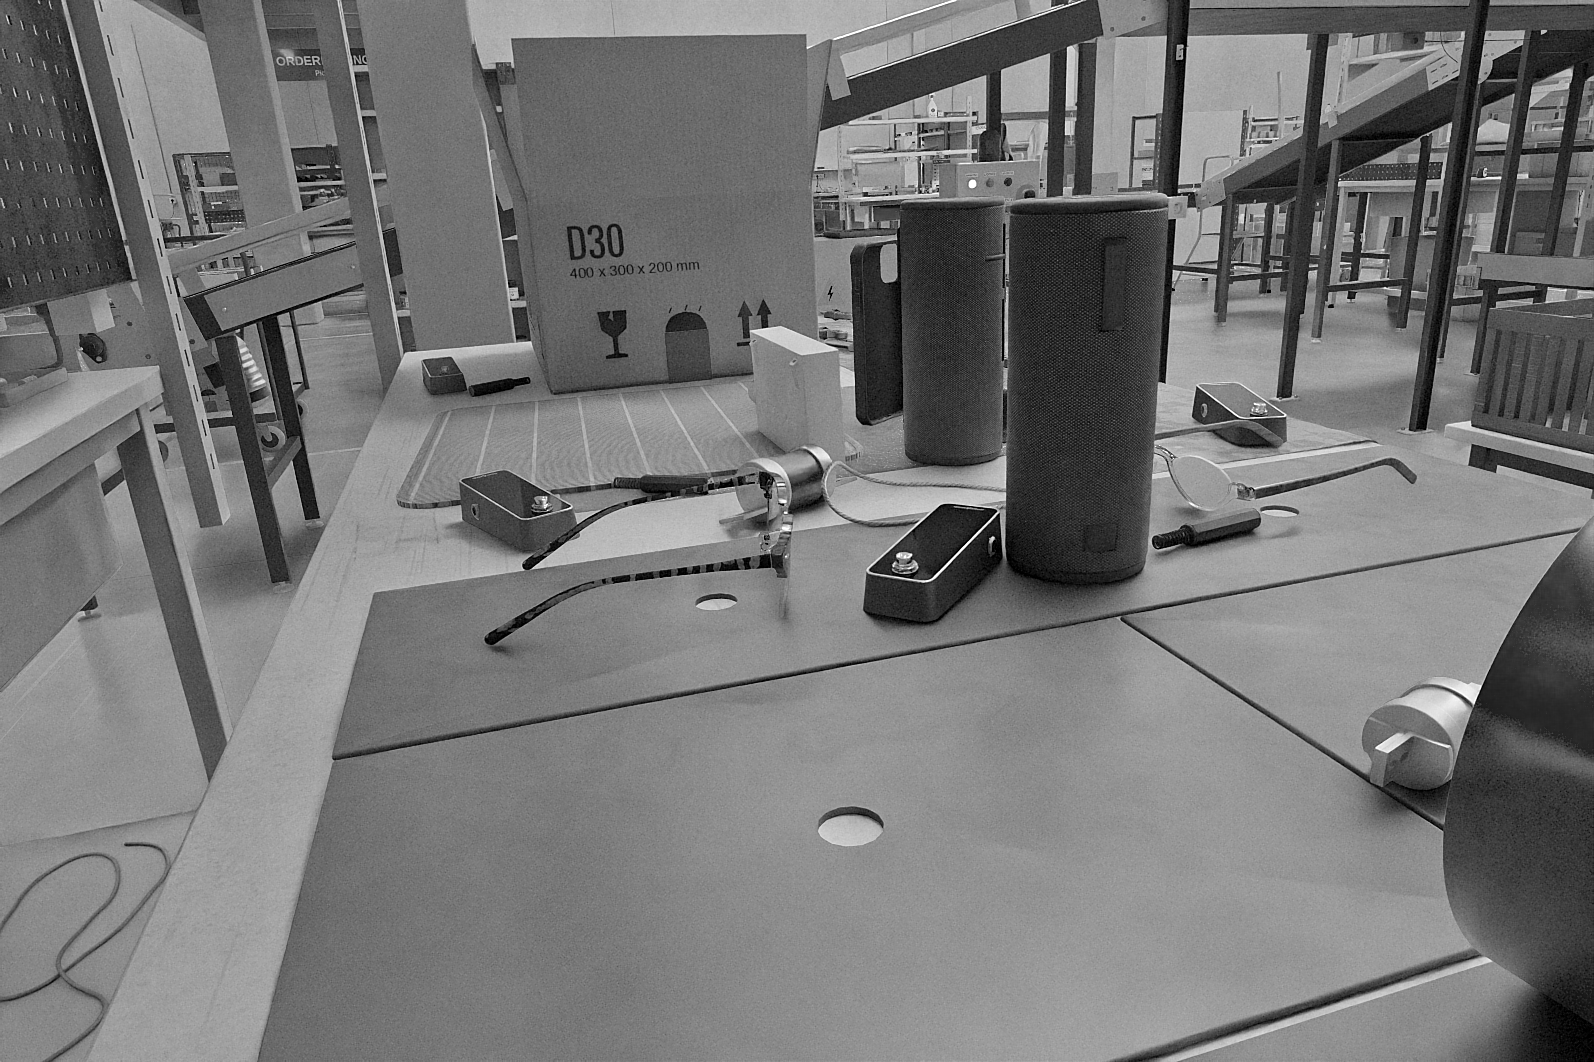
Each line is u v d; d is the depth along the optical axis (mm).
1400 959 266
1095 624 470
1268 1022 253
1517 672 208
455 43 1583
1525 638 209
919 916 291
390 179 1612
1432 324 4102
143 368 1441
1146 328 479
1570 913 201
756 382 843
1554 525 561
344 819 351
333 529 677
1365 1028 246
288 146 10053
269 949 296
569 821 343
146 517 1418
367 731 409
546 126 1000
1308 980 261
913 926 287
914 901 297
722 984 270
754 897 302
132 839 1490
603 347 1088
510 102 1365
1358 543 550
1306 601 482
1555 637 204
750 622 492
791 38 1032
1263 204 11836
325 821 351
